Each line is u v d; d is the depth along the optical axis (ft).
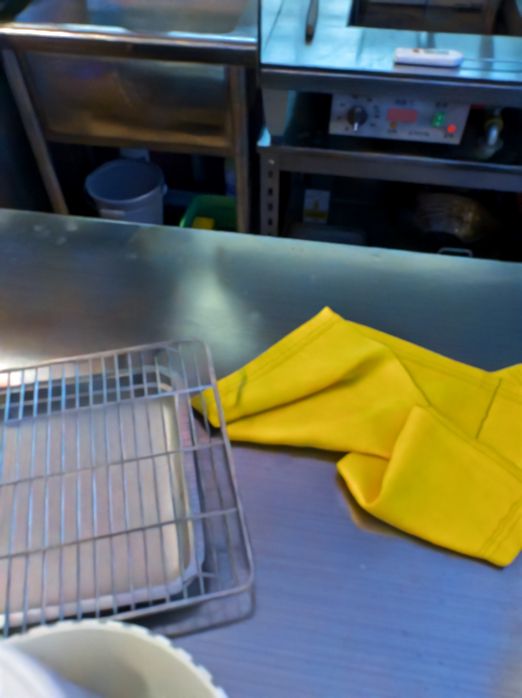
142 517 1.254
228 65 3.434
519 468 1.387
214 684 0.883
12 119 4.324
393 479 1.337
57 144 5.044
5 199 4.366
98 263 1.981
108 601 1.146
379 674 1.158
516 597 1.254
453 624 1.218
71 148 5.310
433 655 1.180
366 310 1.828
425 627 1.215
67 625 0.938
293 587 1.269
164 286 1.904
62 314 1.821
